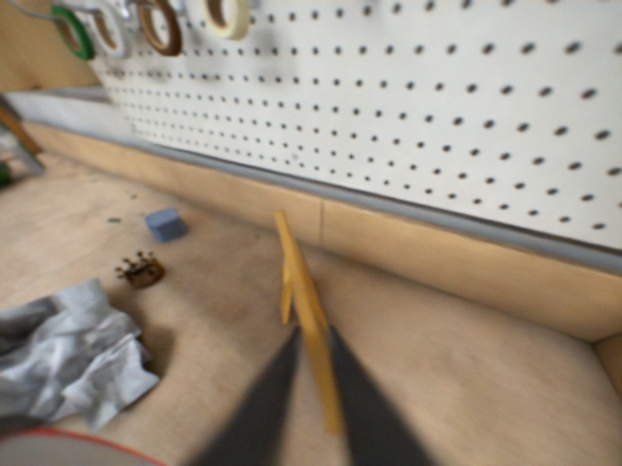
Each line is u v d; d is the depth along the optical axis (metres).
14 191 0.590
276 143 0.293
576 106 0.152
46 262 0.384
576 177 0.175
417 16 0.160
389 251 0.335
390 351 0.268
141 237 0.438
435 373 0.249
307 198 0.345
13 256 0.396
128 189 0.598
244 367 0.254
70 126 0.650
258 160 0.329
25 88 0.327
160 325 0.294
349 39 0.187
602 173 0.167
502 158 0.190
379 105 0.208
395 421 0.055
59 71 0.352
